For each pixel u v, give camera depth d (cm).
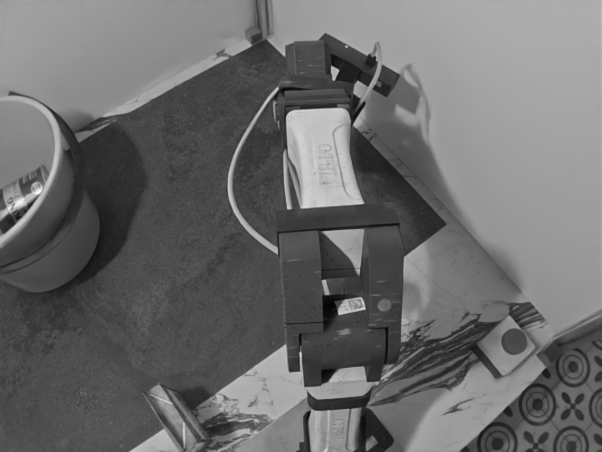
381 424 68.1
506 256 77.2
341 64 64.5
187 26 90.6
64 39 74.6
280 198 86.2
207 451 68.1
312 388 40.4
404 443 68.7
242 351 74.7
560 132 52.7
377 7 68.6
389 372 73.3
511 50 52.1
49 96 81.7
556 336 72.3
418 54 67.4
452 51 60.9
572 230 59.9
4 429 68.1
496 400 71.1
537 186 61.6
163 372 73.1
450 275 80.1
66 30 73.5
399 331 36.3
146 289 78.9
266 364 73.9
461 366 73.6
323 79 53.9
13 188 64.9
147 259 81.2
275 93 55.1
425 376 73.0
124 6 77.5
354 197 38.7
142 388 72.0
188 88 97.3
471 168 72.5
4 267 59.4
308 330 35.9
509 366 68.2
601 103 45.1
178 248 82.1
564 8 42.2
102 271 80.2
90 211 77.6
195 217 84.6
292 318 35.5
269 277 80.0
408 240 82.8
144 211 85.1
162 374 73.0
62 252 70.7
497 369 70.2
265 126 93.0
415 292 78.9
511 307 77.6
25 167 80.4
